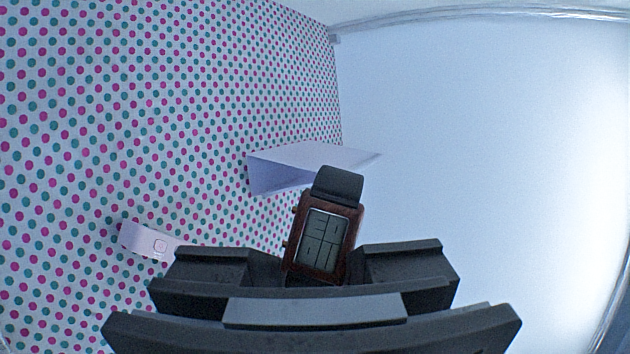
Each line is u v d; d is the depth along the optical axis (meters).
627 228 0.461
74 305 0.216
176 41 0.350
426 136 0.737
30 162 0.180
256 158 0.531
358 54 0.774
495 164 0.656
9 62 0.142
